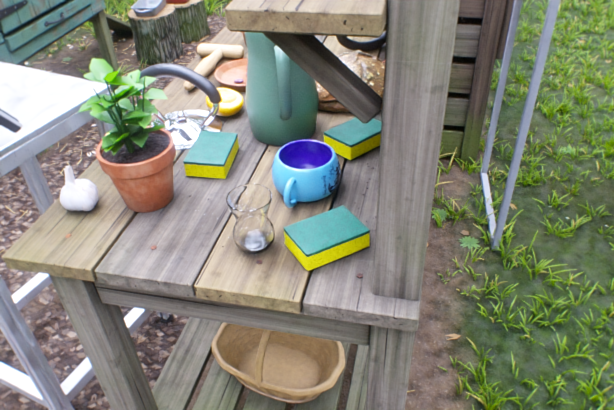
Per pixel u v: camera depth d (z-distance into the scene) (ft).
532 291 5.983
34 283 5.765
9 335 4.056
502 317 5.713
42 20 8.199
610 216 6.925
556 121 8.873
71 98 4.070
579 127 8.692
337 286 2.295
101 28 9.880
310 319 2.535
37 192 5.467
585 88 9.751
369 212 2.681
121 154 2.626
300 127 3.146
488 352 5.375
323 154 2.890
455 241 6.688
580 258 6.348
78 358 5.534
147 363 5.445
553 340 5.455
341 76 1.740
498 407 4.817
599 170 7.726
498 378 5.139
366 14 1.451
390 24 1.548
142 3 11.312
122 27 12.568
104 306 2.900
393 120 1.733
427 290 6.059
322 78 1.754
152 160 2.532
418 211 1.931
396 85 1.657
